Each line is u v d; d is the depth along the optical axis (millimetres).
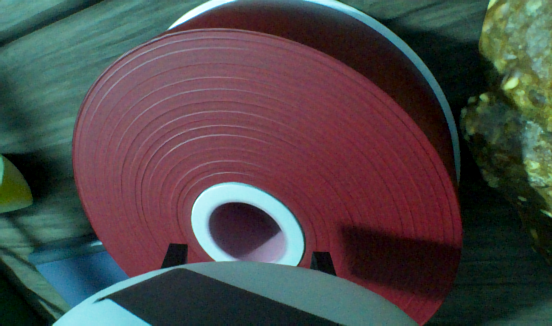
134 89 112
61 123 183
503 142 111
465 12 114
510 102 108
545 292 157
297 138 105
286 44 93
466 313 174
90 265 216
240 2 122
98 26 151
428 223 107
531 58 99
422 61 124
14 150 202
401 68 111
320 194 113
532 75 100
